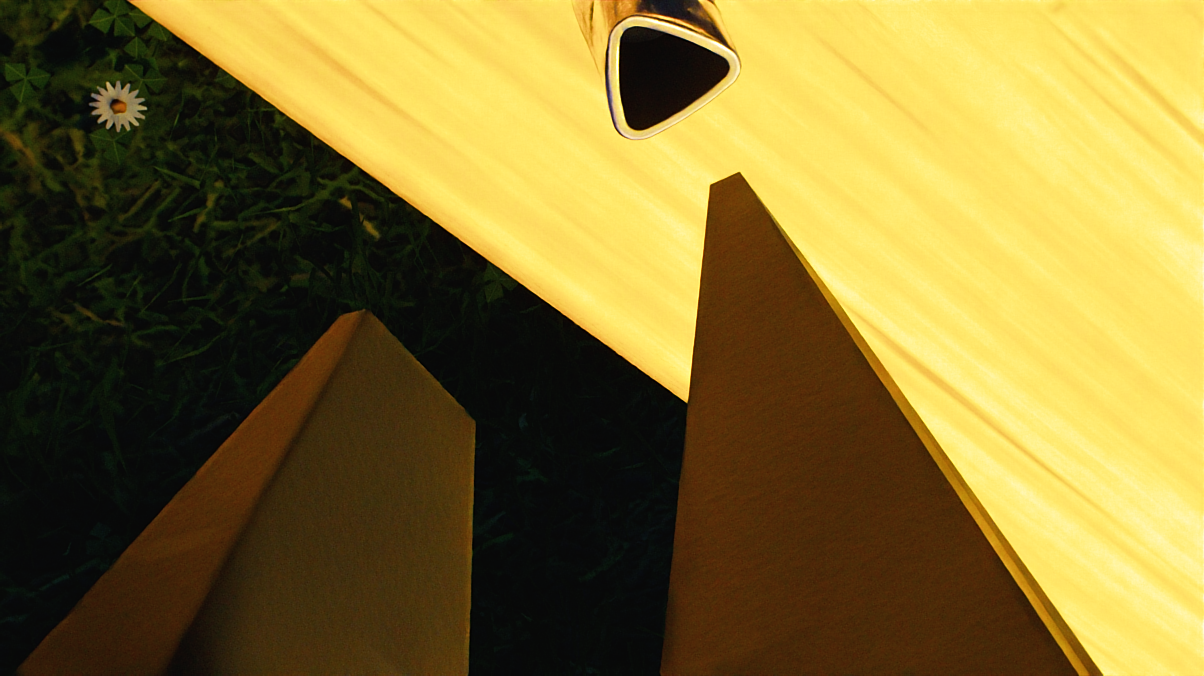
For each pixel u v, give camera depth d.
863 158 0.275
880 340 0.290
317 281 0.997
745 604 0.091
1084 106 0.276
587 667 1.134
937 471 0.091
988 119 0.275
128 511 1.047
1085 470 0.305
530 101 0.265
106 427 0.996
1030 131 0.277
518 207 0.272
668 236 0.277
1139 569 0.316
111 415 1.008
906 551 0.088
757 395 0.102
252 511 0.114
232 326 1.003
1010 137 0.277
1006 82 0.273
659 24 0.197
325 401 0.121
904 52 0.269
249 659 0.112
